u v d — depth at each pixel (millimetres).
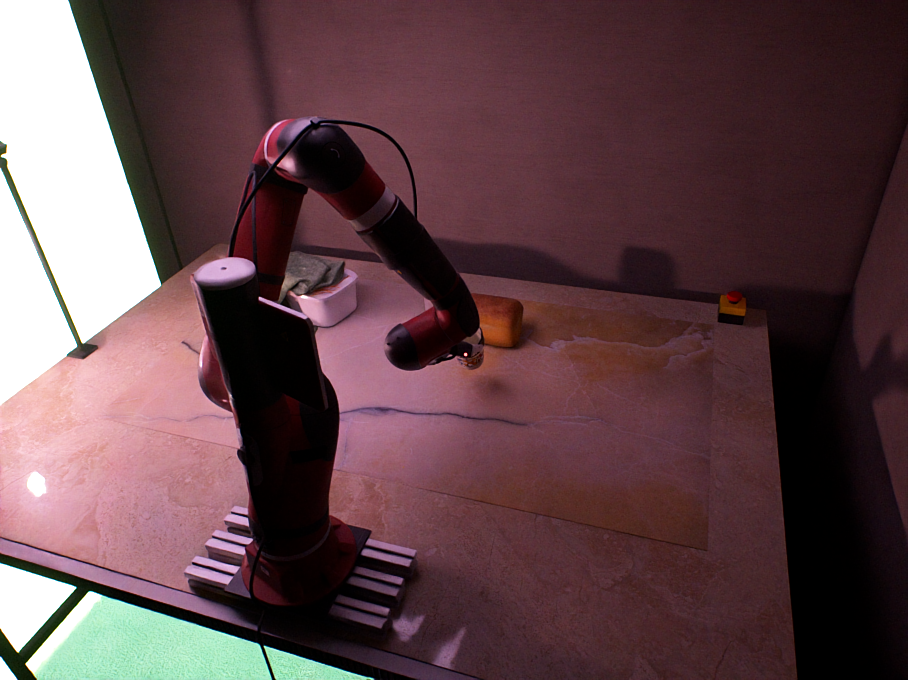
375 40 2056
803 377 2223
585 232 2185
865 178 1841
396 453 1546
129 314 2107
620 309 2022
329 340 1939
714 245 2075
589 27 1851
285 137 1036
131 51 2345
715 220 2032
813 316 2099
